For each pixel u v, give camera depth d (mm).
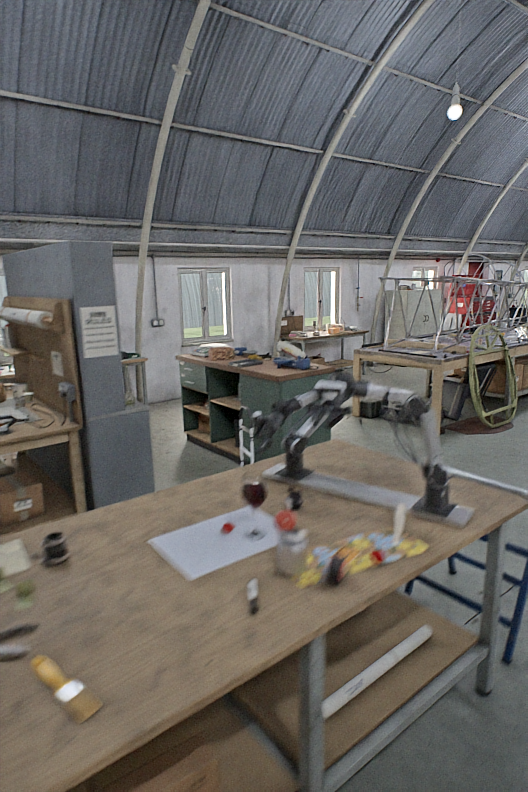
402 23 5776
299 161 6865
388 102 6782
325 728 1678
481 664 2097
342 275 9259
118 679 1114
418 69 6513
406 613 2241
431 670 1914
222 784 1499
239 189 6658
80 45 4553
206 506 1959
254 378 4350
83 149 5267
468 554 3183
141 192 5942
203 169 6168
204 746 1422
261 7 4957
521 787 1732
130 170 5694
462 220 10015
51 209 5485
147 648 1207
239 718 1745
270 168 6682
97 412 3174
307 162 6946
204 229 6722
